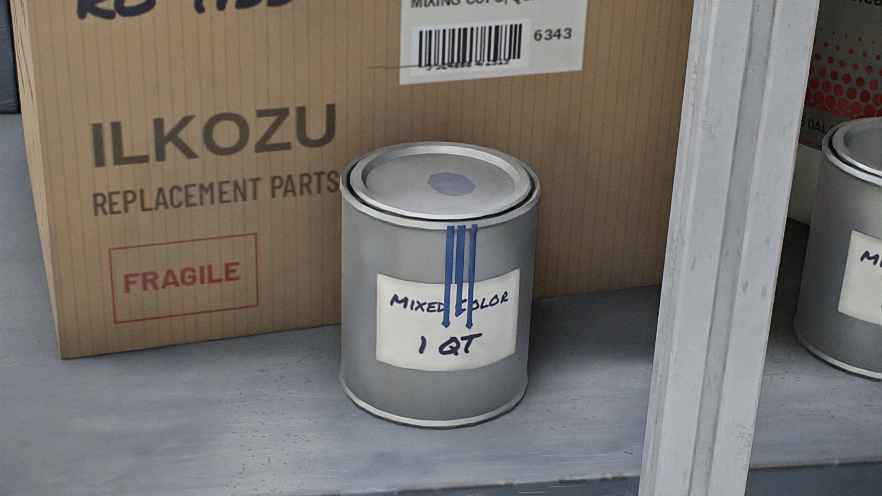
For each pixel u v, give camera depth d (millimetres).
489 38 846
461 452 786
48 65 776
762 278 610
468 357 787
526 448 791
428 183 793
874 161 840
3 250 974
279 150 838
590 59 872
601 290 949
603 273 943
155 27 785
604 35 868
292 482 758
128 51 786
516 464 778
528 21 849
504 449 790
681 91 901
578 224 921
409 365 788
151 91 800
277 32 806
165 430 795
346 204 781
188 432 795
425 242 754
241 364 858
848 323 859
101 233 827
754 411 640
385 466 773
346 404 824
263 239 860
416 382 792
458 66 848
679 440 646
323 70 824
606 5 859
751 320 619
